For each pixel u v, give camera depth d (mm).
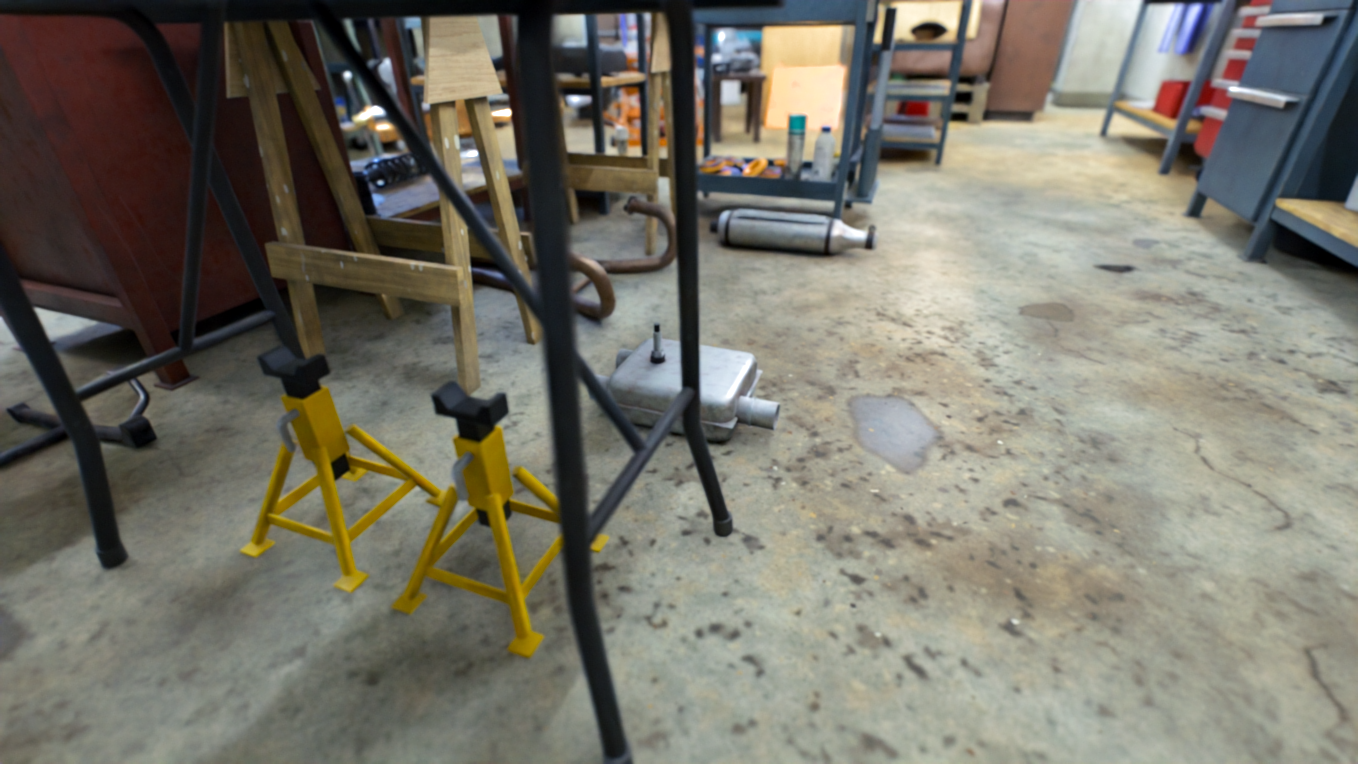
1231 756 611
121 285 1166
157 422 1167
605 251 2066
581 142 4192
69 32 1062
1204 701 662
